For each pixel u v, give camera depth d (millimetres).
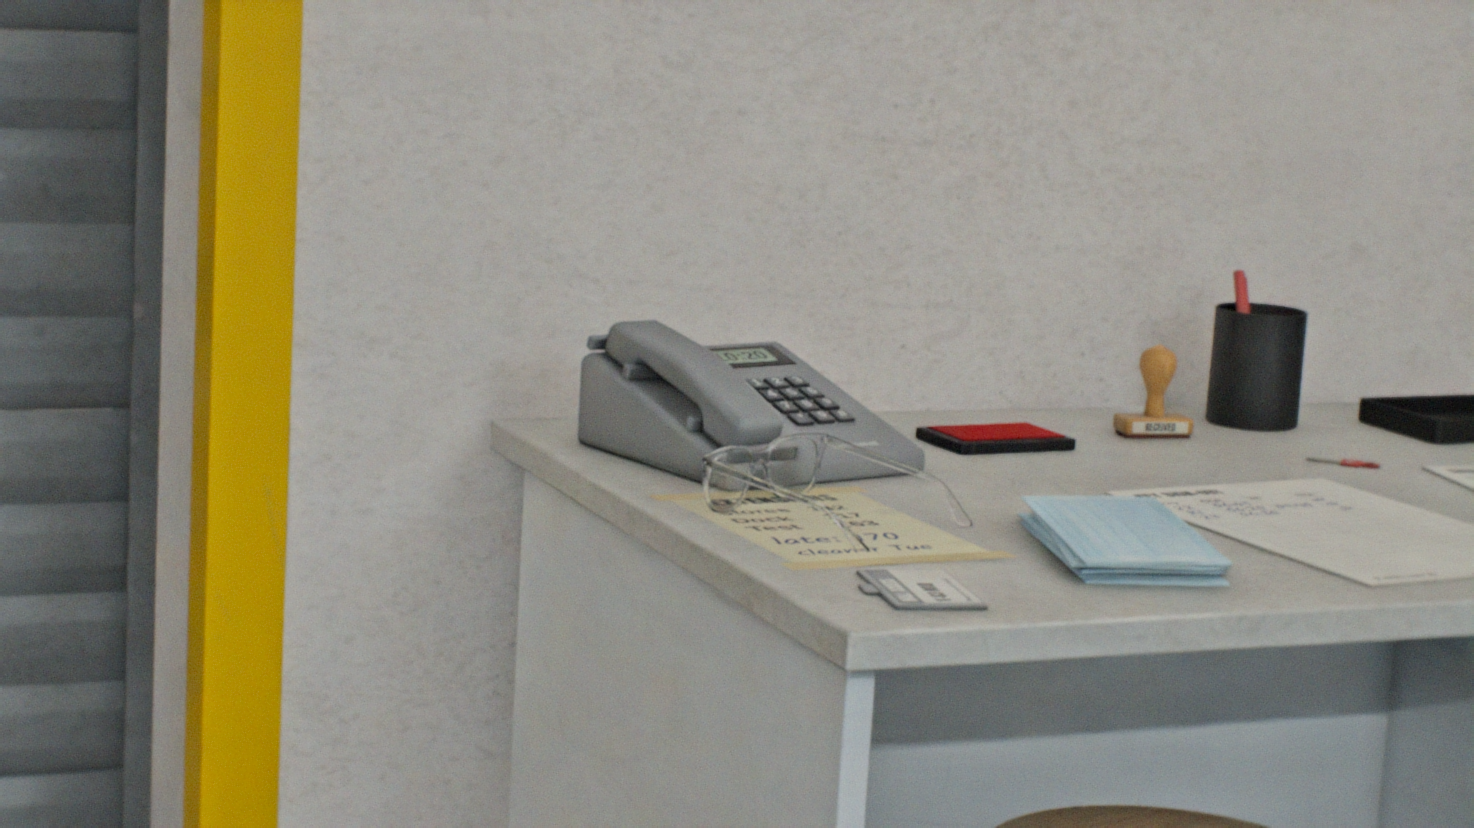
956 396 2523
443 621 2375
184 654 2382
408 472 2340
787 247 2434
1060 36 2498
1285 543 2024
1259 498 2176
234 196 2239
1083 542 1911
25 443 2553
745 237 2417
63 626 2597
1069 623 1780
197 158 2309
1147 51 2534
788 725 1853
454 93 2296
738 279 2422
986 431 2340
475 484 2364
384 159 2284
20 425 2552
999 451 2308
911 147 2462
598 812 2177
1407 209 2672
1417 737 2640
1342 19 2607
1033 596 1838
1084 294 2554
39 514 2574
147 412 2571
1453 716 2591
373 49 2264
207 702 2305
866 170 2449
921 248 2483
